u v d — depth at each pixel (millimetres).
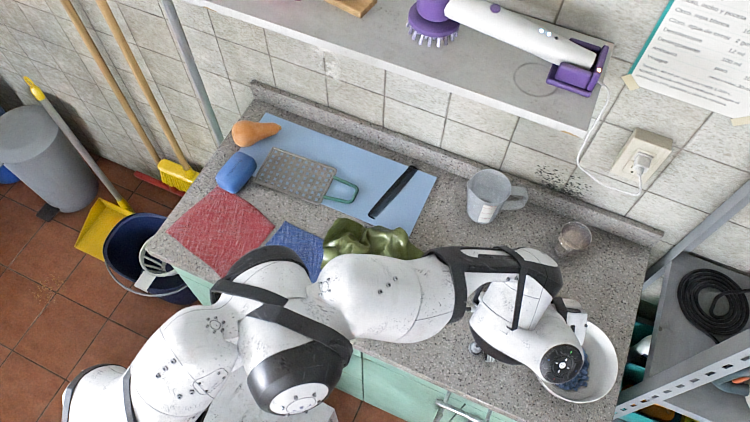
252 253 697
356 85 1249
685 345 1124
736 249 1160
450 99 1156
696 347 1123
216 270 1201
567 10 869
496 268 773
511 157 1228
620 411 1211
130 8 1372
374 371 1377
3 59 1975
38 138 1916
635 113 979
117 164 2378
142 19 1390
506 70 842
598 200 1222
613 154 1086
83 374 773
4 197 2284
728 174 1002
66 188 2120
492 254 800
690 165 1024
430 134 1283
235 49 1329
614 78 937
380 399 1664
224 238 1241
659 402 1082
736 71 827
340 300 639
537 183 1265
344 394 1927
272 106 1434
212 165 1339
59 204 2185
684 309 1155
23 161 1889
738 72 827
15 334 2000
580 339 975
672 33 822
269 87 1387
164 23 1364
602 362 1093
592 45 816
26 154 1893
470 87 823
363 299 638
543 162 1196
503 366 1116
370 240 1199
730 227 1113
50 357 1962
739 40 785
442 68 841
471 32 881
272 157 1344
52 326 2019
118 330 2019
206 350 612
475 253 779
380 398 1651
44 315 2038
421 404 1471
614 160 1086
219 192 1299
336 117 1356
